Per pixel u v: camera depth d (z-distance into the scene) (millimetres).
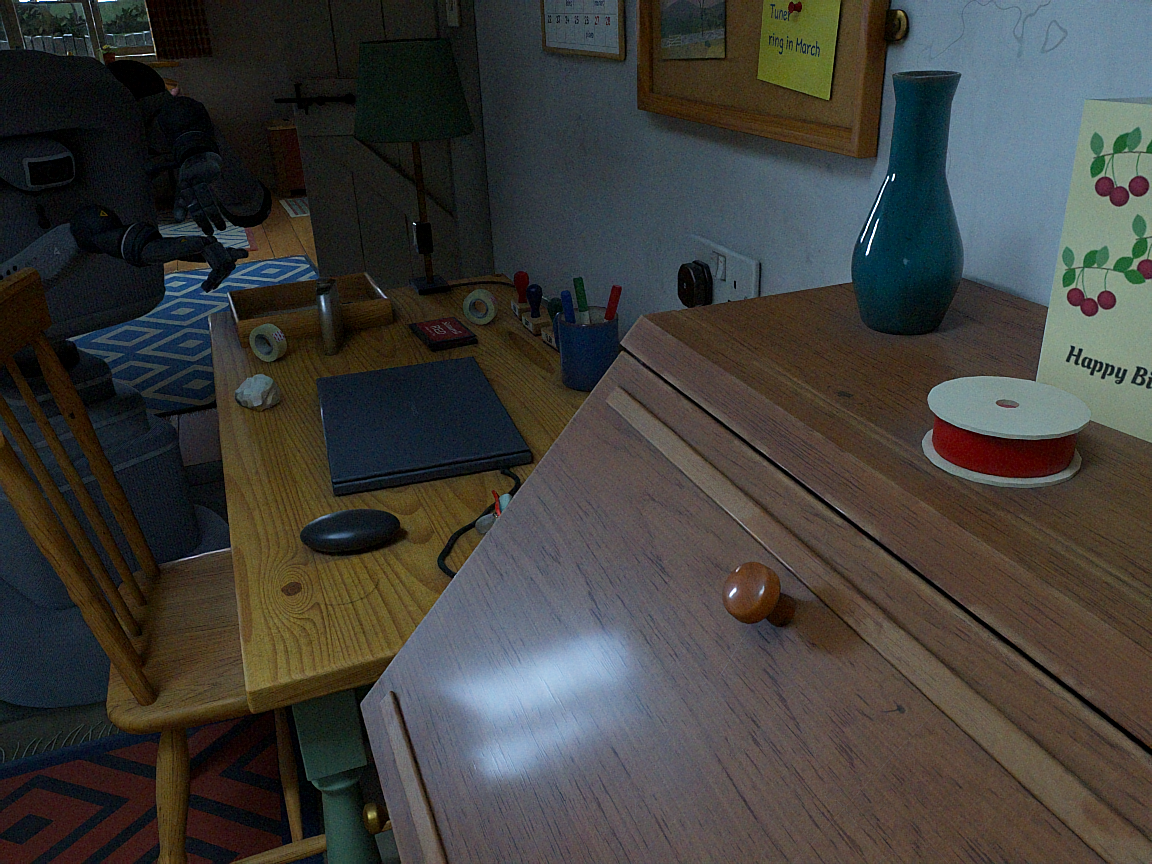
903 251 567
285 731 1555
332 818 899
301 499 1052
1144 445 446
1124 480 416
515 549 628
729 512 487
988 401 437
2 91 1520
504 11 1627
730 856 393
